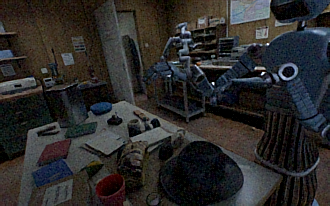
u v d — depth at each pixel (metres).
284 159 0.902
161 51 4.292
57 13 2.895
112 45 3.053
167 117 3.173
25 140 2.498
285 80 0.615
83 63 3.309
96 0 3.190
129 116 1.454
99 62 3.479
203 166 0.638
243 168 0.731
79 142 1.136
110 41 3.040
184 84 2.581
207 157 0.630
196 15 3.420
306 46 0.691
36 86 2.637
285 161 0.916
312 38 0.674
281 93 0.841
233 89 0.711
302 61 0.713
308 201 0.948
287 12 0.699
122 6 3.489
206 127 2.634
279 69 0.612
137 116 1.431
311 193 0.927
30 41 2.774
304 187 0.915
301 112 0.632
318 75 0.704
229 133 2.391
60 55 3.058
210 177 0.639
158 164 0.826
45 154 0.998
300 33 0.712
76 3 3.019
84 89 2.827
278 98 0.866
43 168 0.879
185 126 2.752
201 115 3.066
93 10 3.187
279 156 0.939
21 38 2.701
